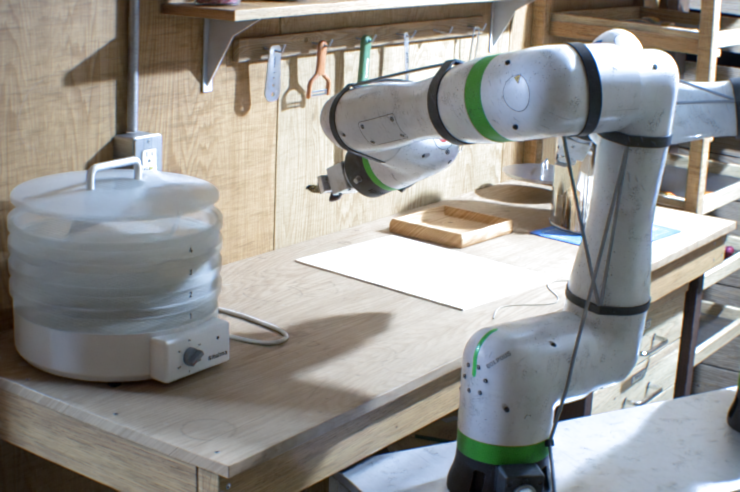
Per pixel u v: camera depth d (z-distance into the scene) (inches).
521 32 131.47
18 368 77.65
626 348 75.74
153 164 89.61
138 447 70.09
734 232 160.61
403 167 83.46
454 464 75.05
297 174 106.37
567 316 75.11
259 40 98.32
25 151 82.76
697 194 125.70
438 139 83.24
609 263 73.68
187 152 95.32
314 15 104.14
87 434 72.46
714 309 152.17
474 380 72.24
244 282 96.79
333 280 98.22
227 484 67.58
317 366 80.57
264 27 99.52
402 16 114.04
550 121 66.81
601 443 82.22
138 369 75.41
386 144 78.68
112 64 87.51
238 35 97.30
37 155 83.67
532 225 116.93
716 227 119.30
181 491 68.77
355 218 114.13
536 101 66.25
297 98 104.47
